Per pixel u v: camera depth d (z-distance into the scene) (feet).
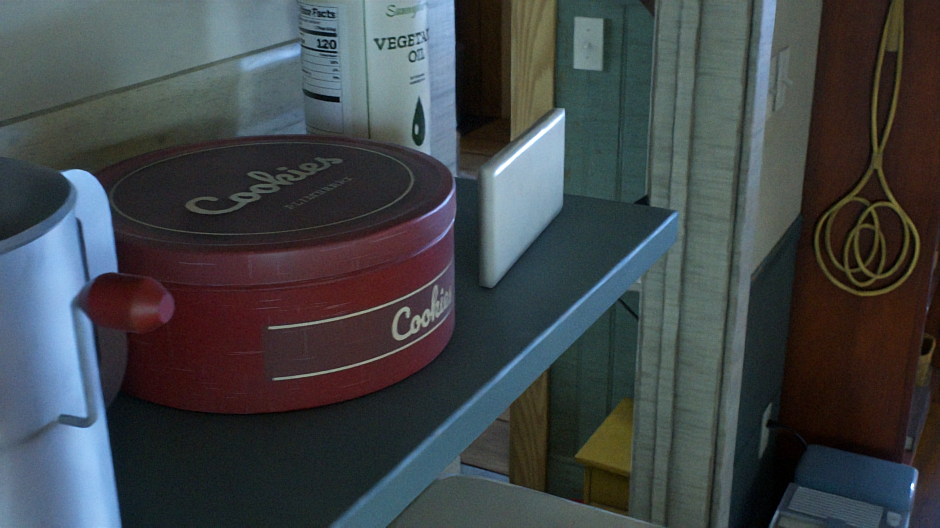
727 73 6.197
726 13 6.090
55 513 1.125
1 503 1.069
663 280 6.808
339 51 2.255
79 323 1.056
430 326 1.794
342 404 1.700
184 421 1.658
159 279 1.602
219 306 1.604
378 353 1.709
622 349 8.830
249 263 1.575
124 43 2.120
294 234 1.637
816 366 8.643
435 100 3.070
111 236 1.472
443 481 2.453
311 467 1.537
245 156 2.014
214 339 1.624
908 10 7.488
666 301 6.802
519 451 9.587
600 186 8.448
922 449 10.359
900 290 8.137
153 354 1.665
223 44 2.365
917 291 8.080
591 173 8.448
